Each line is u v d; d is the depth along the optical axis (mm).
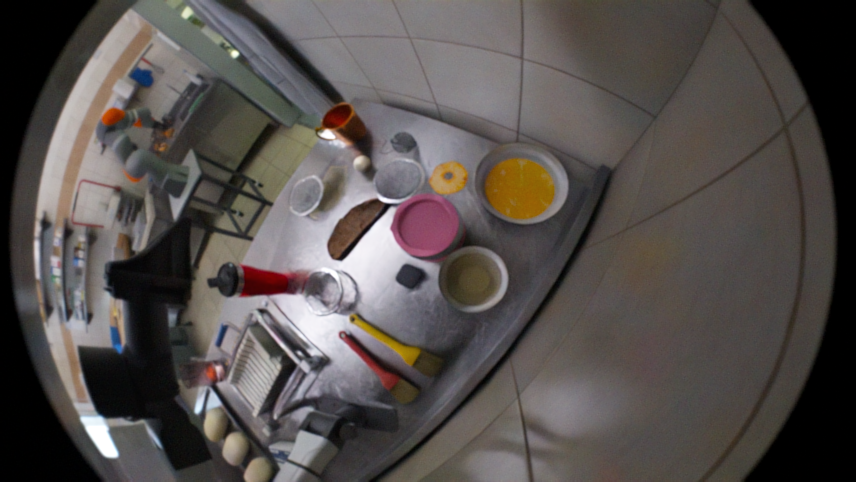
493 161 458
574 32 178
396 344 454
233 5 317
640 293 118
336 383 484
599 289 189
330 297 531
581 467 57
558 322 242
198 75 1376
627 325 112
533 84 309
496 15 215
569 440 82
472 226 483
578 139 363
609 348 116
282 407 433
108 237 1200
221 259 1905
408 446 325
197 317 1902
